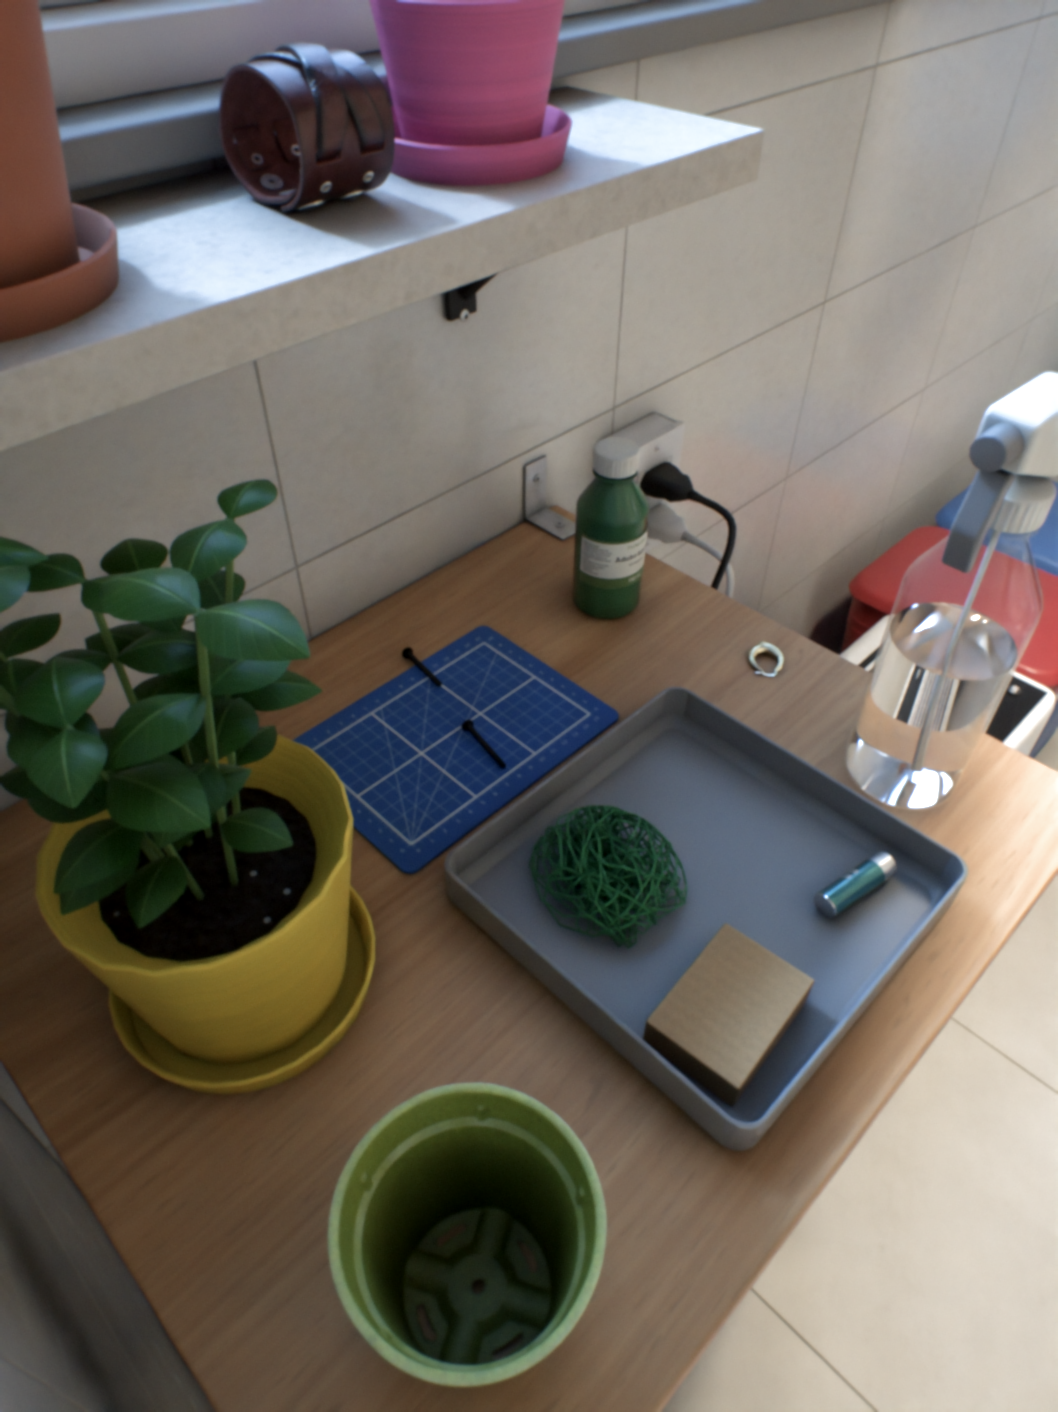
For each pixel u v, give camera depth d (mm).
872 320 1050
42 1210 536
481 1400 356
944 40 872
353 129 391
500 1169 380
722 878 522
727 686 637
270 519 599
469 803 562
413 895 518
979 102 975
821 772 542
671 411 858
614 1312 377
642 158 476
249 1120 431
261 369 541
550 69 442
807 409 1046
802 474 1120
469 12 400
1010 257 1239
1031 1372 979
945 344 1230
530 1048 455
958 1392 967
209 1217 402
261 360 538
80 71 425
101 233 365
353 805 561
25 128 303
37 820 557
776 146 774
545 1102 437
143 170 422
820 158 826
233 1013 397
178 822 300
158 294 351
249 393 543
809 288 921
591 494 633
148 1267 389
